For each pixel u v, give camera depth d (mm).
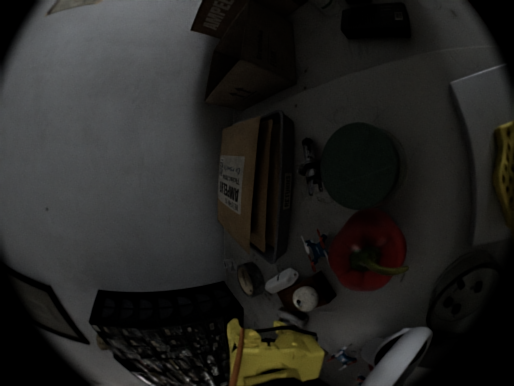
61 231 204
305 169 203
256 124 240
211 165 532
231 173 280
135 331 185
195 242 492
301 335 76
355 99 167
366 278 89
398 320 64
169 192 451
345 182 96
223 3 257
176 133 464
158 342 212
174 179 462
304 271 219
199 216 505
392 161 68
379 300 101
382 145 74
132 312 245
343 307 140
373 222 97
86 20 174
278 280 225
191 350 262
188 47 462
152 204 419
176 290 424
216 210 540
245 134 259
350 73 185
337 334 126
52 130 197
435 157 82
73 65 209
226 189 296
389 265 76
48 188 187
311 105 233
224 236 528
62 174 232
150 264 393
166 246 433
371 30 118
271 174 275
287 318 196
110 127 339
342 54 191
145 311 274
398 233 81
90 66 259
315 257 190
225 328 346
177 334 257
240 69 247
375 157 78
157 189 430
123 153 368
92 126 300
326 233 193
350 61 181
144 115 402
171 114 452
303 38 261
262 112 355
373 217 100
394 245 78
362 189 85
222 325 349
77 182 269
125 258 345
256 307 328
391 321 71
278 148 271
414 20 67
